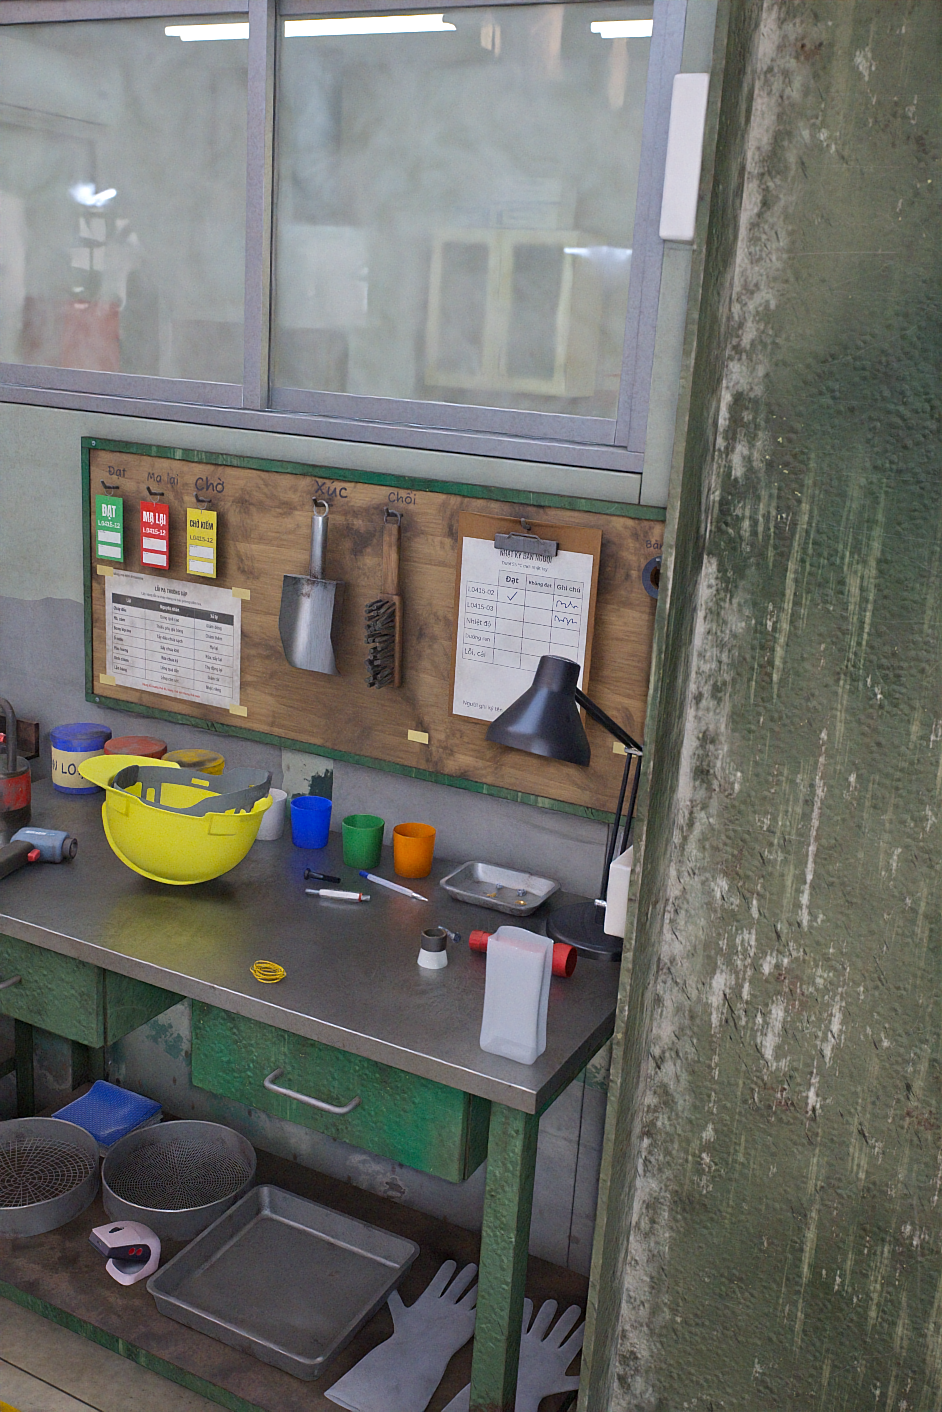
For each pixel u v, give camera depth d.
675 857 1.482
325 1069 1.737
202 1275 2.183
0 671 2.618
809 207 1.274
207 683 2.365
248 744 2.373
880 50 1.217
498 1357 1.705
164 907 1.982
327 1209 2.286
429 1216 2.364
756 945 1.460
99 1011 1.918
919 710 1.327
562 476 1.991
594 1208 2.246
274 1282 2.177
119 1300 2.120
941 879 1.353
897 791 1.354
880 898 1.386
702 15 1.762
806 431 1.319
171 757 2.314
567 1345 2.073
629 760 1.947
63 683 2.547
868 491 1.304
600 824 2.086
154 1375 2.241
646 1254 1.612
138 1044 2.663
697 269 1.239
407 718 2.189
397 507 2.113
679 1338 1.616
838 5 1.225
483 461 2.045
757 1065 1.491
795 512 1.341
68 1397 2.185
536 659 2.025
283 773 2.351
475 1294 2.168
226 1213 2.261
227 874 2.110
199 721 2.388
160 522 2.308
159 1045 2.637
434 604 2.120
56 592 2.506
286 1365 1.985
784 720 1.392
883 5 1.208
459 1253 2.276
